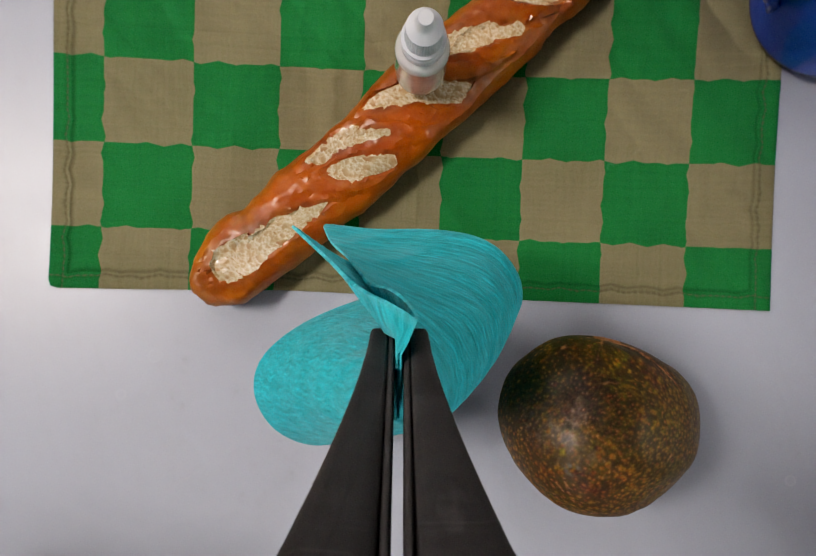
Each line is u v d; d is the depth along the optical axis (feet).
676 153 1.141
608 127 1.142
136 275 1.130
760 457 1.133
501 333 0.741
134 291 1.133
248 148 1.137
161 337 1.131
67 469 1.125
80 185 1.133
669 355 1.136
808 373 1.137
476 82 1.063
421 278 0.652
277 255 1.054
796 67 1.104
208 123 1.137
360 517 0.293
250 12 1.142
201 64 1.139
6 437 1.126
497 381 1.133
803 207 1.143
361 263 0.606
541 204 1.138
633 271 1.136
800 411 1.135
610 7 1.146
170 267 1.131
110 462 1.126
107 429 1.127
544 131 1.141
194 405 1.129
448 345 0.554
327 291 1.132
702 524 1.130
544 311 1.136
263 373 0.920
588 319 1.137
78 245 1.131
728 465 1.132
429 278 0.663
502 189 1.138
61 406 1.127
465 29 1.059
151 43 1.140
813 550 1.130
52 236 1.131
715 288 1.136
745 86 1.144
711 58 1.145
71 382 1.128
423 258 0.722
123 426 1.127
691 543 1.129
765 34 1.096
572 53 1.144
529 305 1.136
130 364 1.130
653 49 1.145
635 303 1.135
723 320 1.138
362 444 0.339
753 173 1.141
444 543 0.280
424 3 1.144
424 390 0.385
